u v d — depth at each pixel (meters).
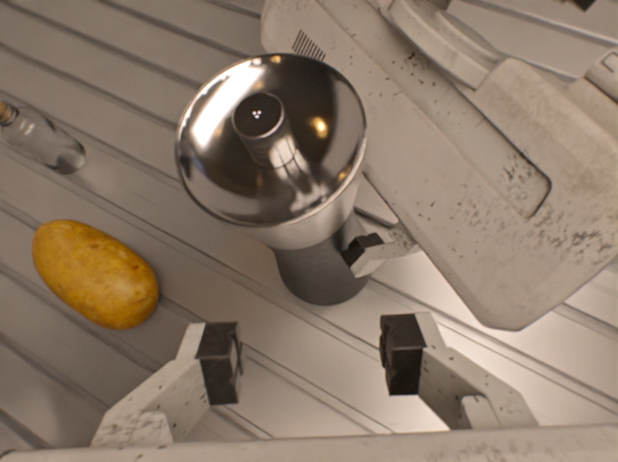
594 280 0.343
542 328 0.338
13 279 0.416
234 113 0.131
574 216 0.130
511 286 0.147
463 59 0.141
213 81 0.152
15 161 0.445
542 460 0.070
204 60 0.452
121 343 0.389
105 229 0.410
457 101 0.155
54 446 0.359
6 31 0.499
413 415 0.332
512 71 0.138
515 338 0.339
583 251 0.129
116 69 0.463
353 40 0.183
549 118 0.131
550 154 0.132
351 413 0.349
